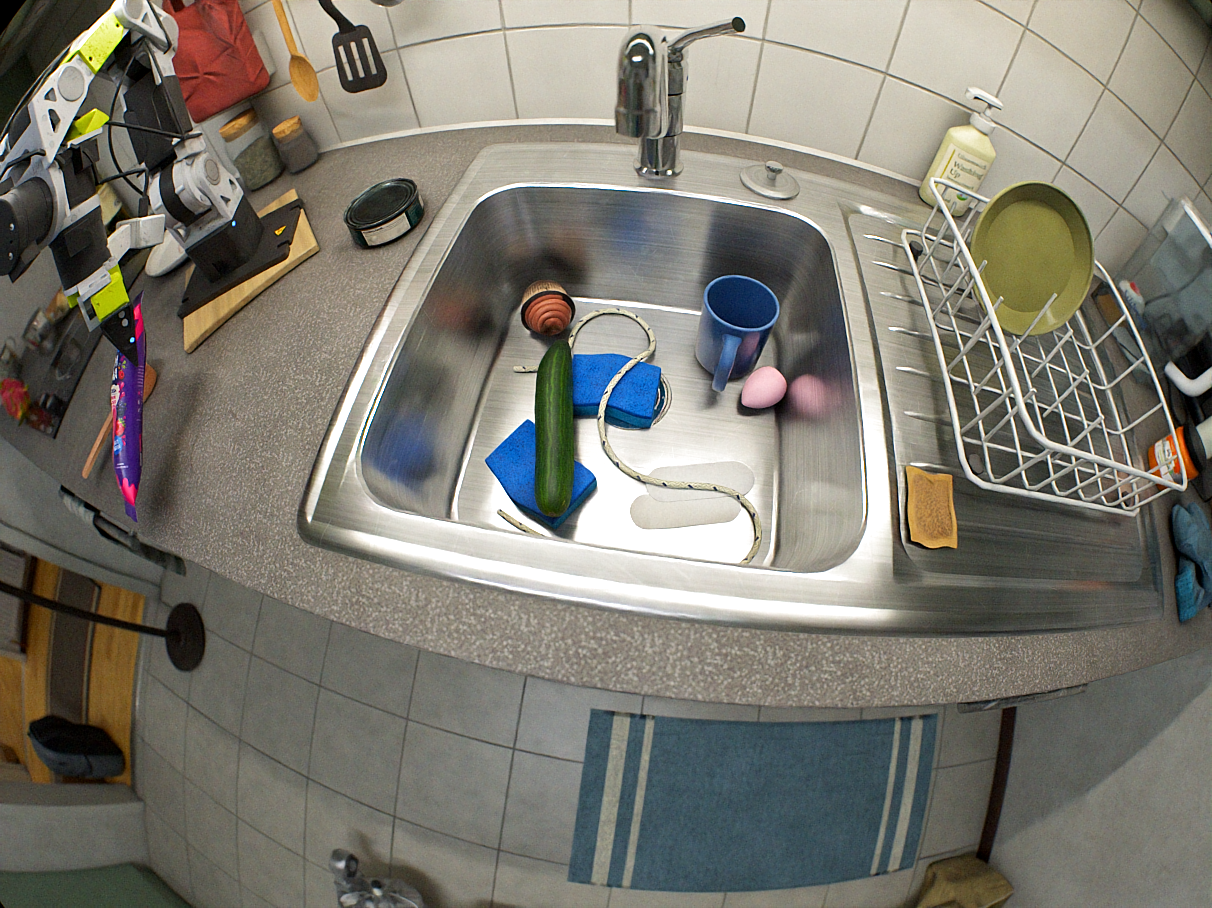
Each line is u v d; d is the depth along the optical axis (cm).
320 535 27.8
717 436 49.3
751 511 45.4
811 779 94.3
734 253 47.1
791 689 24.5
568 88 44.1
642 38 16.4
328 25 31.6
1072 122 25.5
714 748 99.1
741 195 41.4
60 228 11.0
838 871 82.3
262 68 31.7
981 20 21.2
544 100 45.9
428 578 27.2
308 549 27.8
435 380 40.6
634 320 55.5
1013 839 67.1
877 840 84.9
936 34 25.9
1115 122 20.7
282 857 79.6
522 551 27.7
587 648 25.7
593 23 35.4
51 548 60.7
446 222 40.2
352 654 107.7
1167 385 34.9
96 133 10.7
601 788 95.5
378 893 67.1
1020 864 58.8
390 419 34.3
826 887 80.9
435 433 42.0
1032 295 31.6
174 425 32.2
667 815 92.4
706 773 96.6
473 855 87.3
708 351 49.0
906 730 97.3
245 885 71.6
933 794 88.8
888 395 32.7
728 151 45.7
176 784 82.7
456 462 47.0
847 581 26.7
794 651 25.3
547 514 40.9
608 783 96.0
